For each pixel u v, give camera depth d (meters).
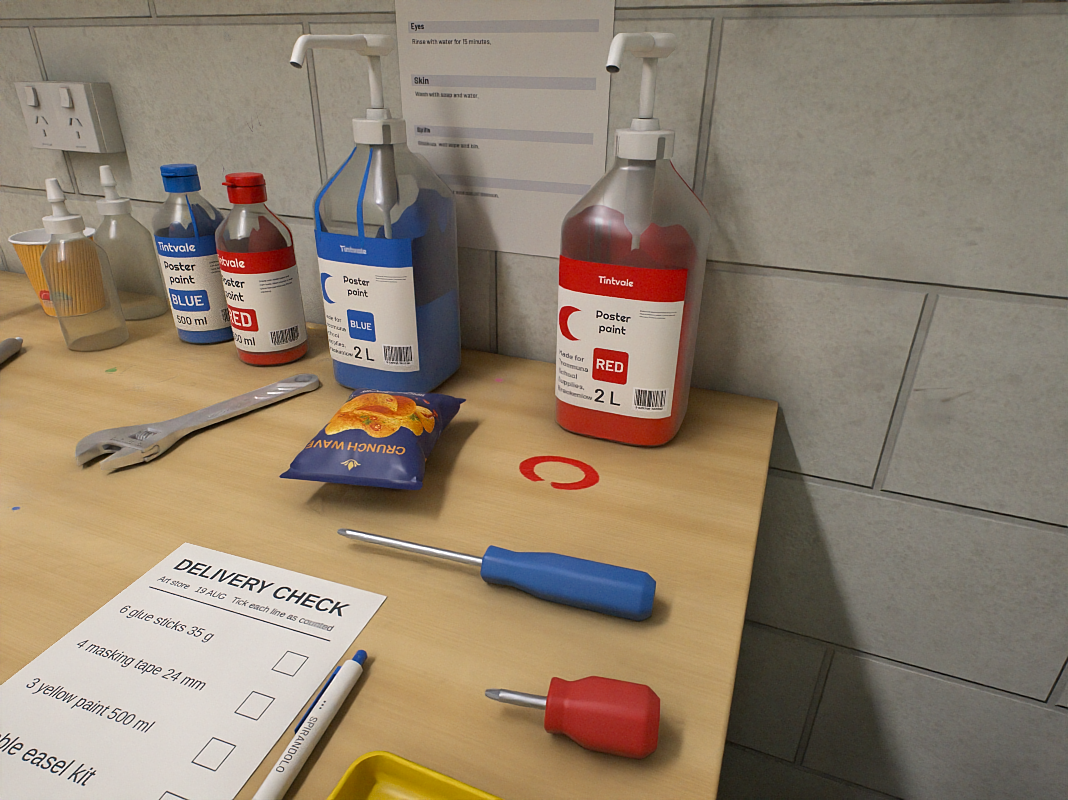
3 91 0.850
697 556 0.426
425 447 0.487
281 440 0.551
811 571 0.696
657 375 0.514
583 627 0.370
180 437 0.545
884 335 0.576
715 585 0.402
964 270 0.534
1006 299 0.531
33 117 0.802
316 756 0.299
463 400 0.563
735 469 0.520
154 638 0.358
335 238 0.569
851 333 0.586
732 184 0.573
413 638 0.361
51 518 0.453
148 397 0.619
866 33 0.496
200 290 0.708
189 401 0.613
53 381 0.648
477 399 0.624
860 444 0.623
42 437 0.550
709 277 0.612
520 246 0.668
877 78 0.504
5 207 0.940
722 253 0.599
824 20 0.502
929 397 0.583
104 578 0.401
